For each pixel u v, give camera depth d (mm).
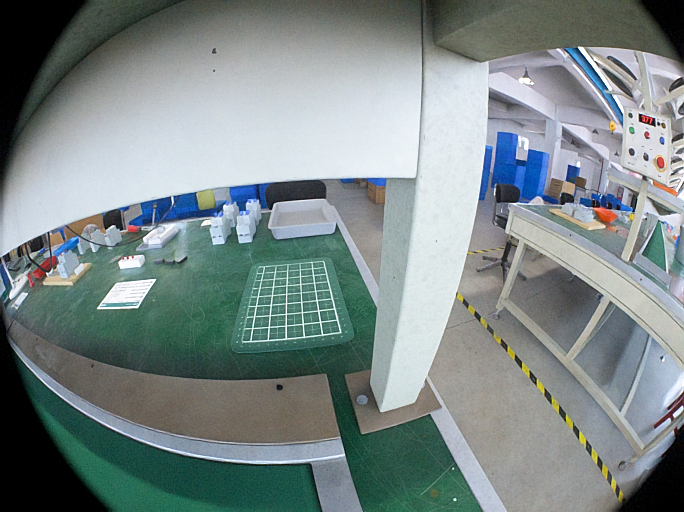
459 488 105
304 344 271
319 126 75
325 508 93
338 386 220
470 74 78
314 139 77
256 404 176
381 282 156
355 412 188
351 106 75
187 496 61
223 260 459
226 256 477
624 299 457
